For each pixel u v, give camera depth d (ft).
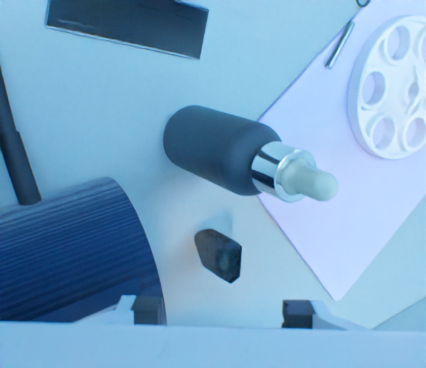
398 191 1.231
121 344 0.452
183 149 0.810
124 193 0.739
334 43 1.011
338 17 1.012
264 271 1.079
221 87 0.912
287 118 0.996
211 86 0.901
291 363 0.425
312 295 1.177
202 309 1.017
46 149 0.778
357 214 1.174
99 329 0.479
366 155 1.140
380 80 1.083
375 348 0.452
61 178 0.802
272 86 0.970
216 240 0.903
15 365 0.415
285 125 0.998
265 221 1.046
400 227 1.286
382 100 1.084
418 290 1.398
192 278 0.985
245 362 0.425
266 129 0.739
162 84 0.851
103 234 0.699
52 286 0.657
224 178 0.737
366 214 1.191
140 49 0.816
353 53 1.044
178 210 0.929
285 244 1.092
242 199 1.000
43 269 0.657
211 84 0.900
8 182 0.761
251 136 0.723
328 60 1.007
